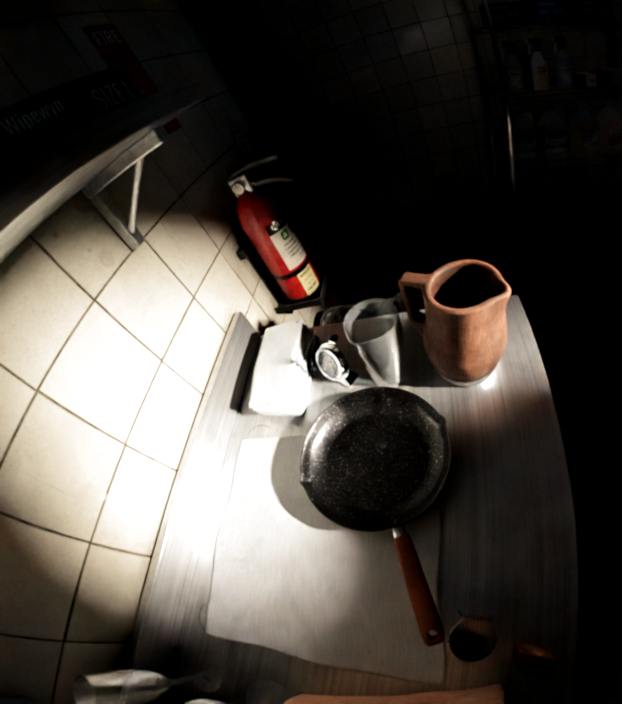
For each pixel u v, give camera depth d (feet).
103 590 1.002
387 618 0.972
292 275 2.555
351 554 1.221
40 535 0.849
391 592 1.041
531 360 1.390
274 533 1.430
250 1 3.327
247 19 3.266
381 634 0.933
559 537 0.864
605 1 1.467
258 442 1.836
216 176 2.284
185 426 1.719
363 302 3.436
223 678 0.977
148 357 1.554
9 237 0.551
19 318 0.950
